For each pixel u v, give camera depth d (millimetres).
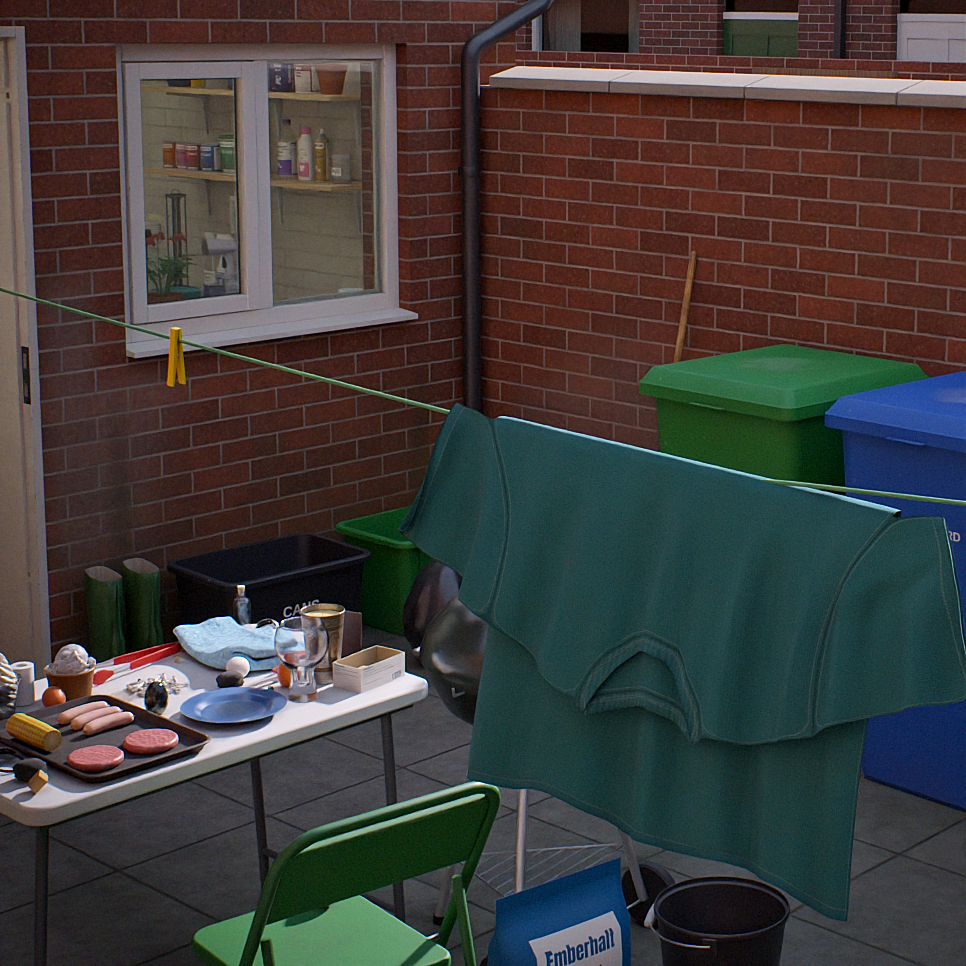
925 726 5219
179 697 3871
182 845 4918
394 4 6745
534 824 5075
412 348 6984
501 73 6965
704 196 6403
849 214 6034
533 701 2106
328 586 6252
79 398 5983
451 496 2145
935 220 5832
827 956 4380
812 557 1866
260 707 3801
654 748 1992
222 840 4951
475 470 2134
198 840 4949
